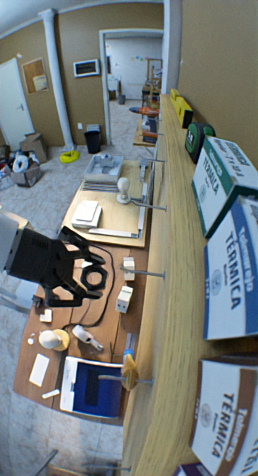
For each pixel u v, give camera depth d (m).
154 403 0.091
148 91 3.129
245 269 0.086
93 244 0.732
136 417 0.181
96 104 2.291
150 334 0.285
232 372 0.061
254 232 0.086
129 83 4.800
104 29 1.160
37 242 0.210
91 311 0.572
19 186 2.366
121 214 0.801
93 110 2.389
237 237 0.102
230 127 0.225
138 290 0.614
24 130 2.753
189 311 0.136
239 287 0.088
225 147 0.149
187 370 0.105
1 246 0.170
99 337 0.518
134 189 0.900
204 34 0.205
